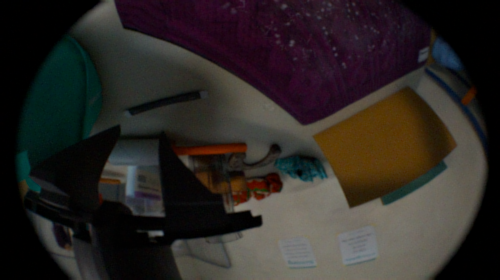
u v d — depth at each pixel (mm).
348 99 162
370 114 209
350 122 240
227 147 229
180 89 113
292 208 692
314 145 365
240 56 85
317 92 142
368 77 115
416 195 278
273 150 295
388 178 164
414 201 275
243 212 83
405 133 149
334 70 107
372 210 423
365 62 89
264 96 155
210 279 825
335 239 476
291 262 542
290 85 128
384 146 182
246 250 754
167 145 76
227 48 75
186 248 1117
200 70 99
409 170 134
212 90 128
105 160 57
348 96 156
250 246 750
